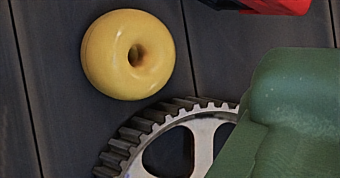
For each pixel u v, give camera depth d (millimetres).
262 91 139
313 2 629
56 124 561
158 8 583
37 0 551
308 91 137
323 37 634
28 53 551
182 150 597
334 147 133
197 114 573
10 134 550
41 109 557
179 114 559
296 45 626
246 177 123
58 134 562
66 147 565
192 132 573
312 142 135
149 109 577
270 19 616
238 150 131
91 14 565
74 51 563
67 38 560
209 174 124
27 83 552
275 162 126
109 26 534
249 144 133
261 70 142
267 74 140
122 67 531
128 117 580
